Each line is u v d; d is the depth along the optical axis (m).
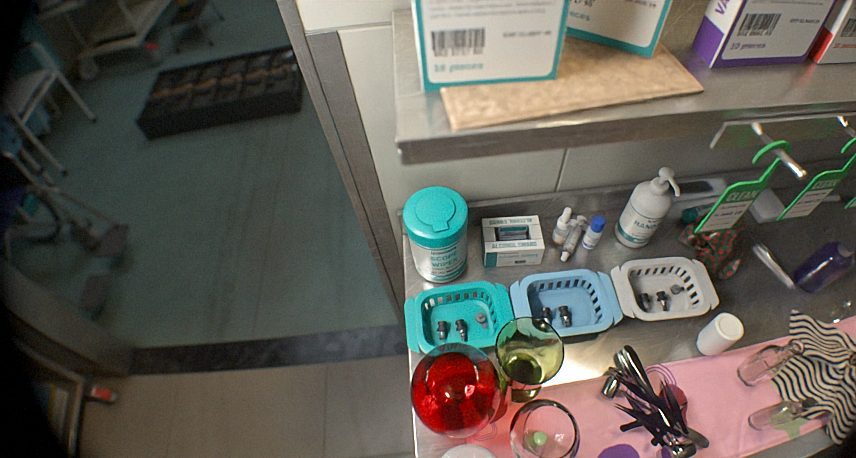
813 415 0.571
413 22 0.453
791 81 0.377
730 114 0.339
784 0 0.332
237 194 2.014
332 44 0.499
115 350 1.410
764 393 0.614
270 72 2.421
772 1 0.332
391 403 1.405
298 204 1.963
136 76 2.738
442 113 0.356
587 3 0.382
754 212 0.829
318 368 1.484
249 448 1.310
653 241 0.806
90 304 1.510
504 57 0.350
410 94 0.373
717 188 0.843
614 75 0.375
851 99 0.342
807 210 0.438
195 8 2.871
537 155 0.714
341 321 1.596
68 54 2.698
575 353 0.677
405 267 0.788
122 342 1.457
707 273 0.710
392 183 0.726
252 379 1.459
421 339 0.656
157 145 2.266
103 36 2.681
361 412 1.387
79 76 2.816
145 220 1.929
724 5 0.352
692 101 0.358
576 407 0.623
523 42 0.339
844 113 0.350
